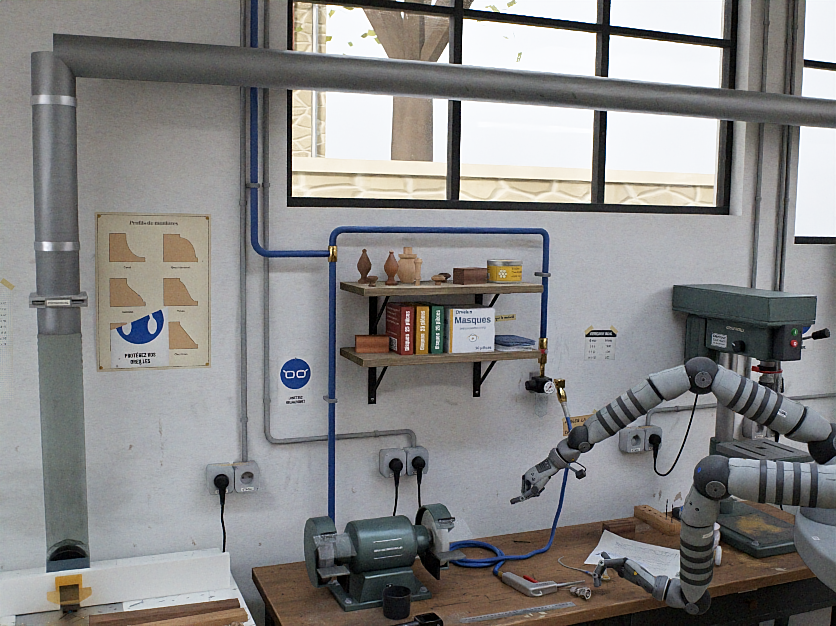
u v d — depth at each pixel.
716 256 3.025
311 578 2.241
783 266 3.118
